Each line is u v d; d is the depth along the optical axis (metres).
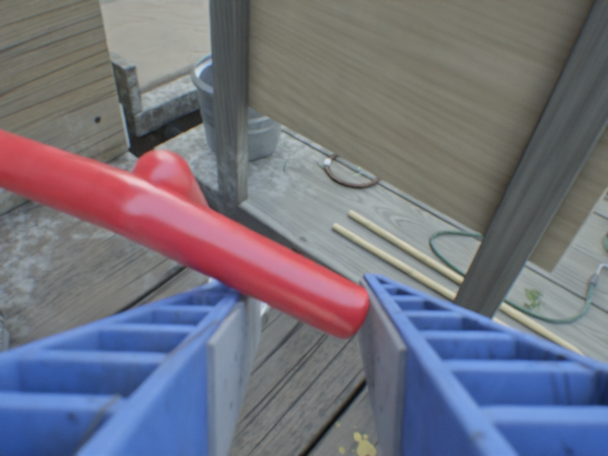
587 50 0.284
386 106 0.421
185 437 0.051
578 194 0.351
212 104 0.621
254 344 0.103
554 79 0.322
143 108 0.702
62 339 0.058
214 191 0.640
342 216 0.621
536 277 0.575
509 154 0.370
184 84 0.758
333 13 0.406
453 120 0.386
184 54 0.820
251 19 0.469
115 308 0.450
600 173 0.334
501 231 0.388
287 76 0.477
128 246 0.504
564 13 0.298
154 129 0.733
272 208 0.621
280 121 0.517
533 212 0.361
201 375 0.059
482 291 0.432
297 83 0.474
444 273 0.562
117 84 0.670
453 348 0.063
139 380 0.052
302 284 0.085
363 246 0.582
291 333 0.447
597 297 0.561
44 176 0.083
